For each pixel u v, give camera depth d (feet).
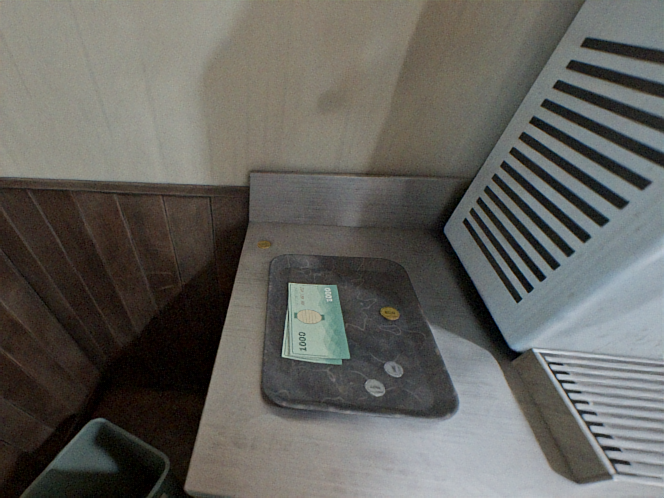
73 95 1.510
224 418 1.014
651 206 0.735
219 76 1.363
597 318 0.920
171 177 1.778
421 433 0.963
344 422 0.994
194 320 2.886
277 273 1.489
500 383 1.076
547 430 0.959
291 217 1.811
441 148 1.459
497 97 1.280
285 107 1.420
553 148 1.025
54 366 3.270
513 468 0.887
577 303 0.894
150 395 4.298
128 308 2.887
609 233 0.822
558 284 0.951
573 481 0.860
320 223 1.814
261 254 1.637
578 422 0.875
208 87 1.402
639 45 0.801
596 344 1.008
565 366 1.015
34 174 1.895
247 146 1.581
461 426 0.975
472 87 1.267
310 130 1.480
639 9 0.811
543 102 1.082
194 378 3.905
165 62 1.351
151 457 2.321
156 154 1.683
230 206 1.870
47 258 2.494
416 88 1.296
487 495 0.842
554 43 1.134
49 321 3.118
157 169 1.751
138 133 1.609
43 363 3.101
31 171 1.881
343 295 1.384
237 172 1.697
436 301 1.361
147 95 1.463
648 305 0.856
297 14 1.173
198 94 1.429
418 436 0.957
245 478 0.888
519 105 1.290
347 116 1.412
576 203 0.919
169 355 3.510
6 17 1.308
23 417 2.917
